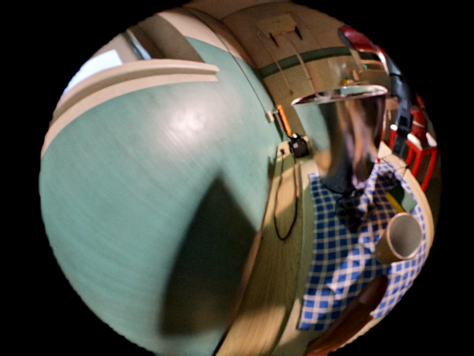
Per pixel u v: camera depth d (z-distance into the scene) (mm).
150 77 140
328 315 110
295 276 233
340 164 242
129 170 126
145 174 145
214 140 285
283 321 149
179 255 164
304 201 385
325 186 367
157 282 119
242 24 597
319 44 550
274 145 803
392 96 66
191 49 241
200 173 236
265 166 564
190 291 155
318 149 272
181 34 177
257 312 192
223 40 448
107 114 91
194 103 239
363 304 74
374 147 168
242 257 303
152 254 130
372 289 84
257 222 409
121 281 77
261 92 882
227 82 392
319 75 943
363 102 113
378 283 84
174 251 159
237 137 384
